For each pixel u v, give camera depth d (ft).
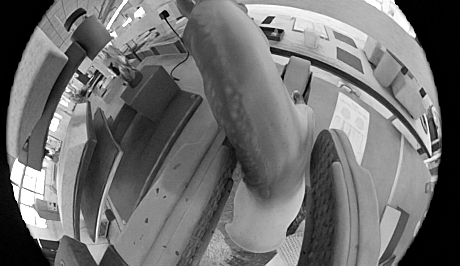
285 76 0.722
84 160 0.440
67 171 0.334
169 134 1.206
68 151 0.340
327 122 0.912
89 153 0.470
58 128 5.767
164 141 1.193
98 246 2.431
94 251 1.904
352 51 1.070
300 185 0.186
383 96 0.696
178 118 1.248
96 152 0.774
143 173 1.130
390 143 0.535
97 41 0.435
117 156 0.676
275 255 0.636
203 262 0.732
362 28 0.281
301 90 0.704
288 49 1.369
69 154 0.348
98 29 0.377
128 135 1.432
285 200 0.178
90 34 0.340
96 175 0.667
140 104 1.044
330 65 1.107
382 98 0.720
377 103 2.466
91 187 0.651
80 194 0.408
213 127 0.165
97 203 0.564
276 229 0.192
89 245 1.952
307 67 0.633
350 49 1.095
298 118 0.166
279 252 0.623
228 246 0.764
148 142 1.258
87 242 1.998
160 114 1.314
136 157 1.239
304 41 1.374
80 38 0.286
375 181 0.533
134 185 1.111
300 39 1.411
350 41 1.151
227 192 0.170
